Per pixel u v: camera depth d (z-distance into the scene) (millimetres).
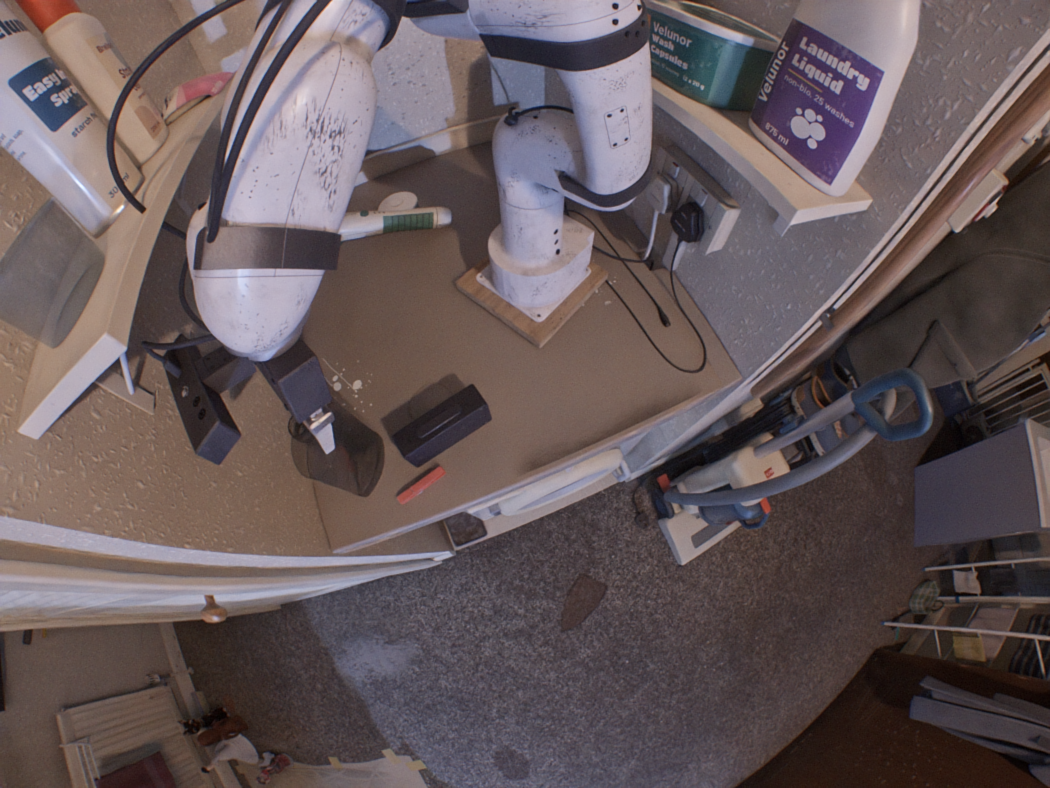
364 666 1106
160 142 158
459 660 1129
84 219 105
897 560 1102
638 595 1203
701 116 233
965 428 1235
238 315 149
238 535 283
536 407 526
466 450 506
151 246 123
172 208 277
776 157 216
